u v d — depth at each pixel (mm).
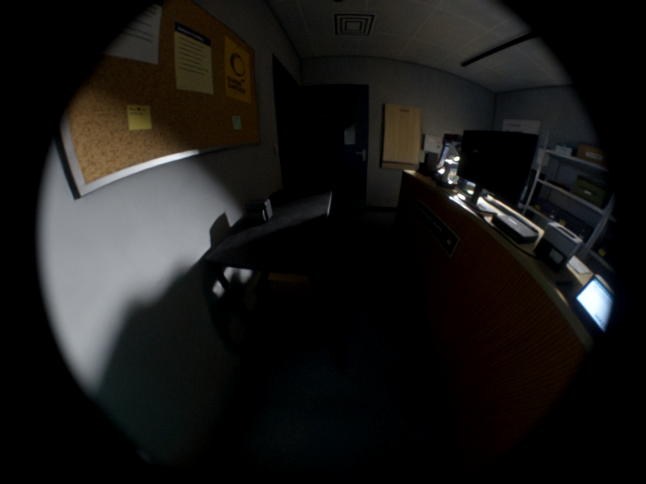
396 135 1934
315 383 699
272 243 574
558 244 181
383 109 1798
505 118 1180
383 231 2143
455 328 587
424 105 1648
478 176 576
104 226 150
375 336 956
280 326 845
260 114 873
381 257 1686
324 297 1038
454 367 492
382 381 679
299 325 857
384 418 481
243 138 730
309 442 388
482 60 651
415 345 847
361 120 1822
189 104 330
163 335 286
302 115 1834
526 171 289
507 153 366
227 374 537
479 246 513
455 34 493
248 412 496
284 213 799
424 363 722
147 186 271
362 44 1076
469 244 582
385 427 434
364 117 1793
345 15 607
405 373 696
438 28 512
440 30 527
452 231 721
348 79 1592
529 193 965
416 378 651
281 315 913
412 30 661
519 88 677
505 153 373
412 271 1241
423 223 1079
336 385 686
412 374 680
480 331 416
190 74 271
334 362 817
